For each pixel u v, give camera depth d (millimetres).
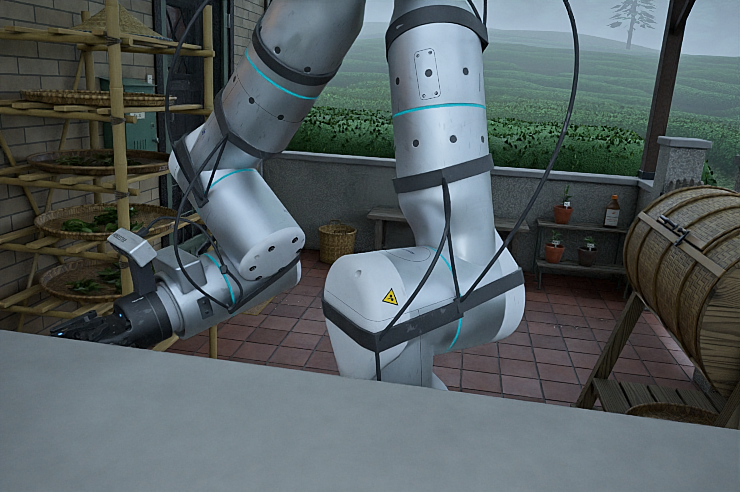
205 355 3042
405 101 614
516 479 321
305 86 682
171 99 2181
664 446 359
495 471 327
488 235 619
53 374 404
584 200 4567
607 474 329
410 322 553
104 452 324
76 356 431
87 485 298
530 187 4616
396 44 618
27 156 2299
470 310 593
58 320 2575
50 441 331
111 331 715
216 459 324
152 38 2054
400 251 603
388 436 354
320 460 328
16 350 435
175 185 3512
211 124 733
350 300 572
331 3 617
